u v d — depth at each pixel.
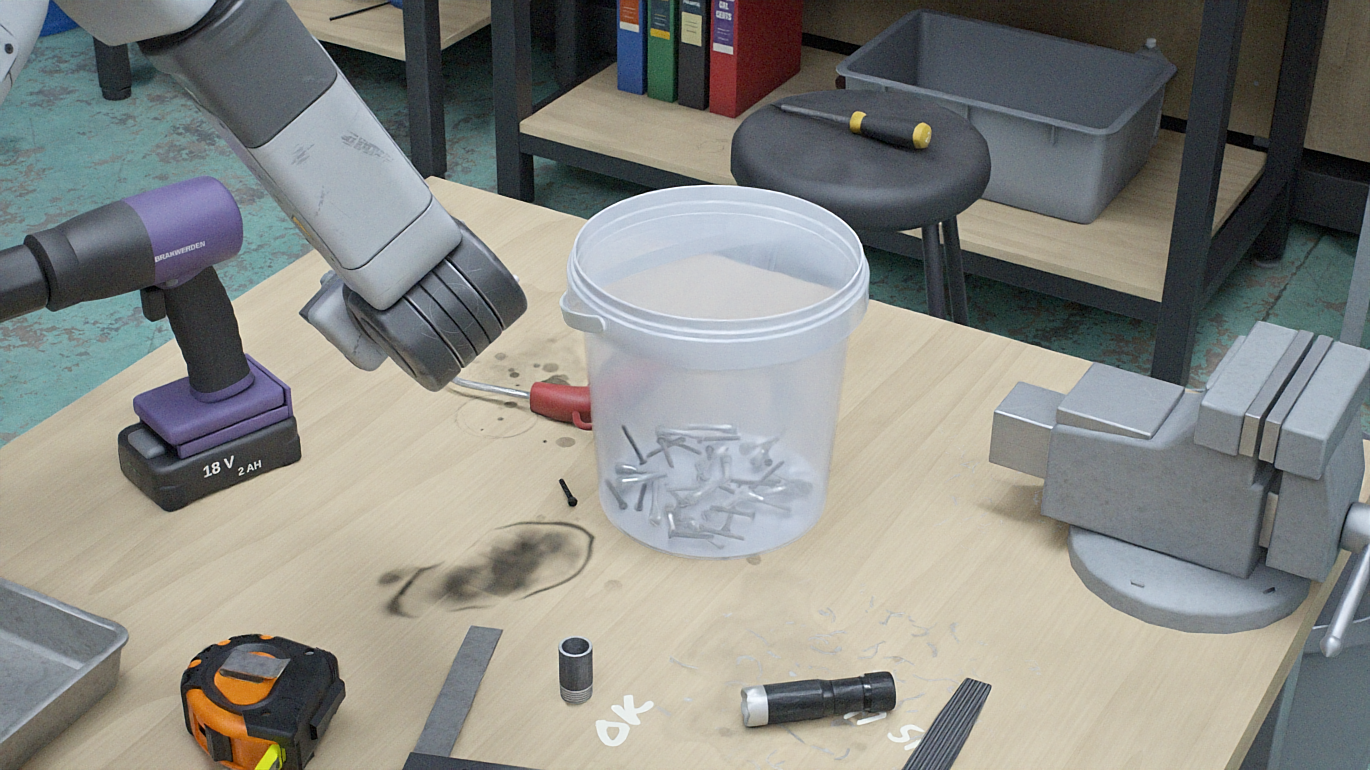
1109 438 1.404
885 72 3.676
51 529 1.473
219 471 1.506
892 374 1.670
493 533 1.478
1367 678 1.976
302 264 1.814
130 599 1.406
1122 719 1.316
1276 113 3.600
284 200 1.045
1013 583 1.436
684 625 1.392
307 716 1.252
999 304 3.618
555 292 1.777
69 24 4.618
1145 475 1.402
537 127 3.736
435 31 3.824
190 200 1.421
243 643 1.297
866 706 1.304
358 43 3.895
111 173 4.011
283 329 1.718
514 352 1.691
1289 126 3.599
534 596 1.416
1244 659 1.368
